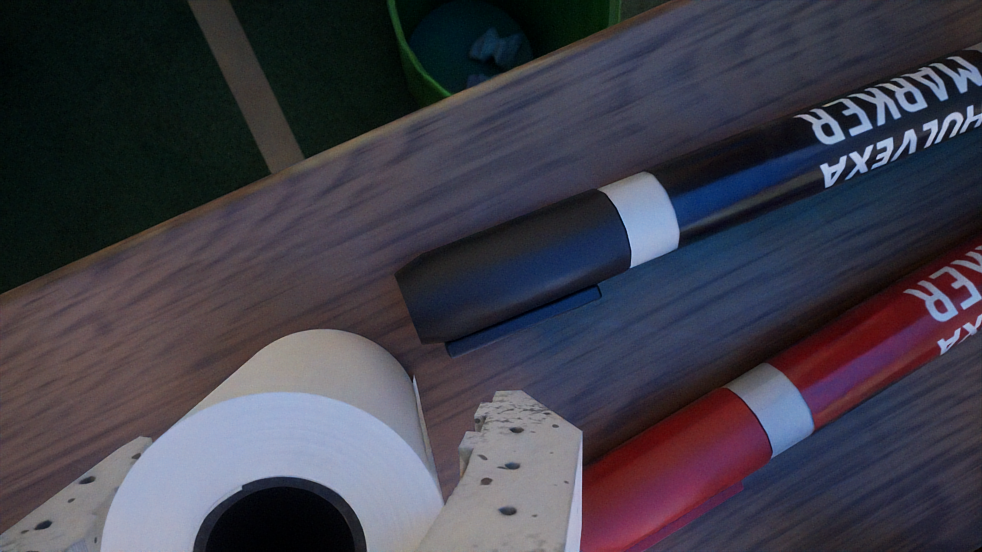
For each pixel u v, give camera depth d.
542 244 0.121
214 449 0.075
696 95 0.142
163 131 0.869
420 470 0.079
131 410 0.127
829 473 0.152
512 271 0.120
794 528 0.151
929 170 0.151
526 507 0.079
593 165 0.139
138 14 0.857
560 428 0.098
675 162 0.130
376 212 0.133
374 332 0.134
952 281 0.137
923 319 0.135
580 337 0.141
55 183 0.852
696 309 0.144
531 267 0.120
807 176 0.129
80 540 0.078
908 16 0.149
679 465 0.128
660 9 0.140
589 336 0.141
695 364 0.145
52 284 0.124
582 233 0.122
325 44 0.895
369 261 0.133
